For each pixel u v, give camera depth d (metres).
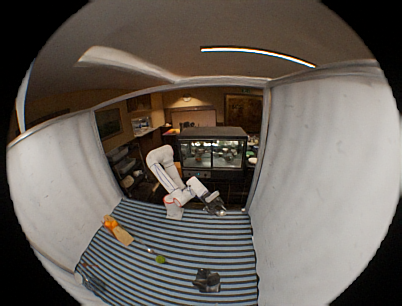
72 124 0.512
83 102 1.250
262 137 0.652
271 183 0.585
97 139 0.787
